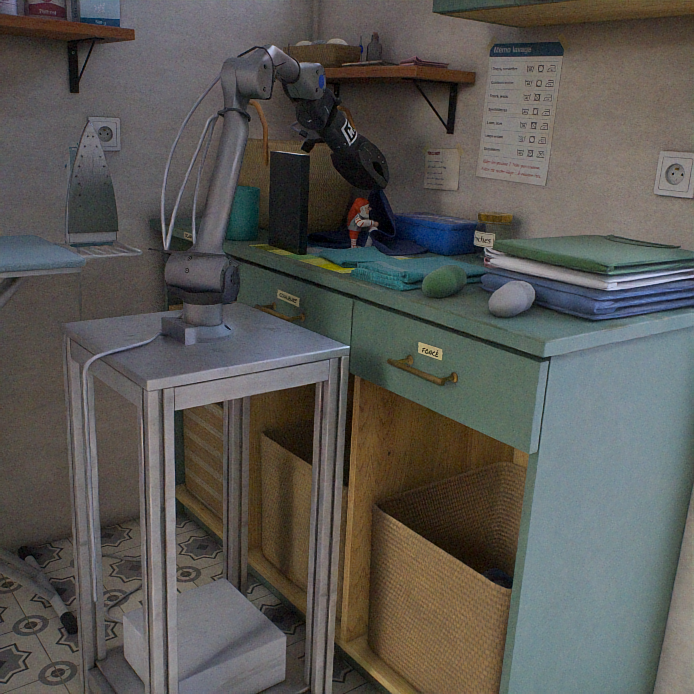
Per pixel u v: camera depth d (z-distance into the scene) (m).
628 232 1.576
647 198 1.533
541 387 1.150
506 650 1.299
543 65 1.684
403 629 1.560
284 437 1.974
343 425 1.342
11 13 1.673
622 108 1.550
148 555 1.175
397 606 1.563
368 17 2.114
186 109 2.127
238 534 1.673
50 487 2.166
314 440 1.357
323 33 2.280
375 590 1.617
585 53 1.600
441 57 1.920
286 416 1.997
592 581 1.388
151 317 1.419
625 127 1.550
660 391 1.363
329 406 1.311
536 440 1.176
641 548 1.470
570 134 1.654
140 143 2.074
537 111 1.712
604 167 1.600
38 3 1.730
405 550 1.515
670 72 1.462
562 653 1.388
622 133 1.557
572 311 1.258
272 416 1.969
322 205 1.952
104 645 1.524
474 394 1.249
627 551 1.439
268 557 1.975
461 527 1.790
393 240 1.885
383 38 2.078
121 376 1.167
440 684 1.492
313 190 1.927
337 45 1.996
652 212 1.528
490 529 1.857
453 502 1.750
